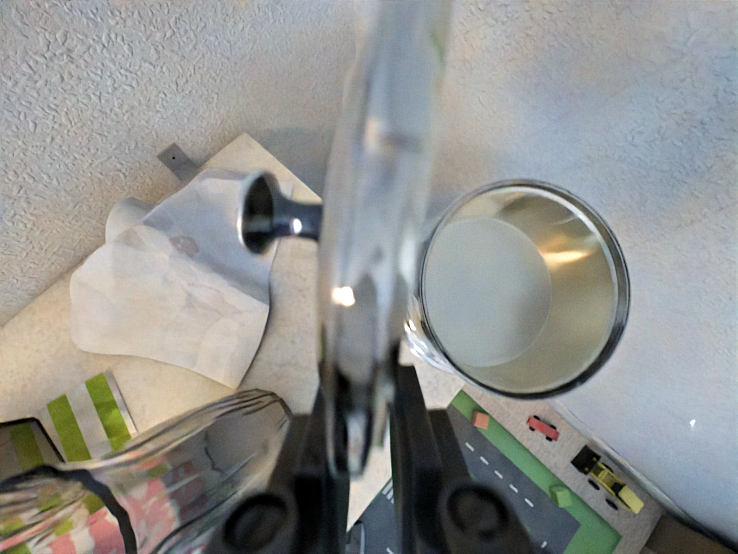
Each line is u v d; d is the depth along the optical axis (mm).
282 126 446
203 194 332
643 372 544
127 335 291
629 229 356
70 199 298
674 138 262
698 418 531
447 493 52
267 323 324
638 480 961
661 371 507
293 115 447
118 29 241
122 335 290
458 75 364
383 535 930
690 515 910
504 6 278
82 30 226
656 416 625
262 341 319
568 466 1002
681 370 471
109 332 285
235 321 303
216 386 307
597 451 1016
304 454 58
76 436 290
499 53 312
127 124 291
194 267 281
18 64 214
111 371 306
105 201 325
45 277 331
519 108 341
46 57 222
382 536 929
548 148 352
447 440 72
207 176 340
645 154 287
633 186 316
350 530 930
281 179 365
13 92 221
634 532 964
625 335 503
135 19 245
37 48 216
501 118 366
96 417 295
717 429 516
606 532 957
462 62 348
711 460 602
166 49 274
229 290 292
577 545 945
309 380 312
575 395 848
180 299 285
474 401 1033
